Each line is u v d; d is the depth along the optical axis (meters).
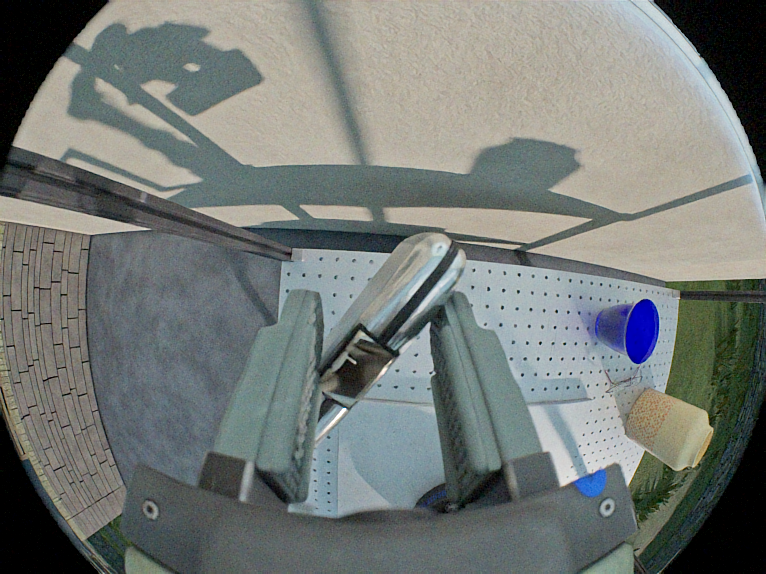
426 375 0.420
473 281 0.415
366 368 0.094
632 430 0.362
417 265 0.089
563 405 0.391
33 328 0.630
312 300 0.097
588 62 0.129
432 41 0.172
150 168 0.428
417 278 0.089
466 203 0.630
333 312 0.441
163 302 1.227
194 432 1.223
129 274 1.250
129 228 1.149
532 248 1.016
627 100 0.146
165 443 1.245
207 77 0.203
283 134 0.368
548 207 0.543
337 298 0.428
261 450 0.050
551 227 0.687
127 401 1.268
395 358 0.096
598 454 0.396
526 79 0.192
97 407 1.293
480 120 0.291
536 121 0.260
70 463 0.669
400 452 0.409
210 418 1.213
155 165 0.419
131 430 1.274
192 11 0.091
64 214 0.602
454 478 0.066
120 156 0.330
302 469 0.067
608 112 0.184
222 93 0.242
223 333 1.200
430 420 0.406
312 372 0.094
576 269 1.095
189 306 1.214
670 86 0.076
